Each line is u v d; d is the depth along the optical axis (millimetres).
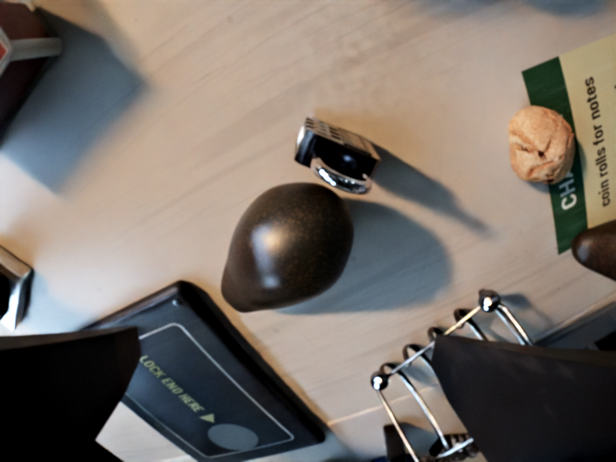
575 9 175
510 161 222
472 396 77
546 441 52
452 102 207
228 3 183
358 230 244
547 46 188
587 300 276
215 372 286
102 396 71
